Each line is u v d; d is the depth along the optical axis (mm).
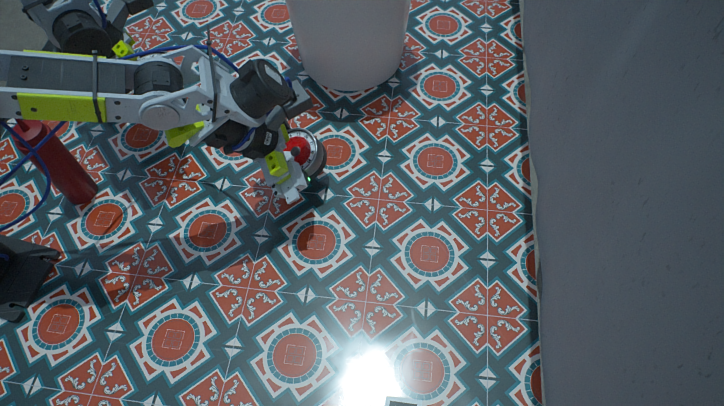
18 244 819
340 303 769
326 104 980
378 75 976
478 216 844
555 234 731
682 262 387
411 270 795
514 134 934
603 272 537
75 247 826
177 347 737
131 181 893
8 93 499
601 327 525
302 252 815
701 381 349
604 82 604
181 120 586
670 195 419
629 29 546
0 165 918
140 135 948
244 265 805
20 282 783
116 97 541
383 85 1004
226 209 860
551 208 756
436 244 819
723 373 326
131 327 754
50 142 749
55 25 636
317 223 843
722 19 366
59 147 770
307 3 819
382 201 863
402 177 888
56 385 710
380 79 991
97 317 763
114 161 917
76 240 833
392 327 748
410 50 1056
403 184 880
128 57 701
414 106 974
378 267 799
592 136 613
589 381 544
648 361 422
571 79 717
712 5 378
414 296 773
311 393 701
